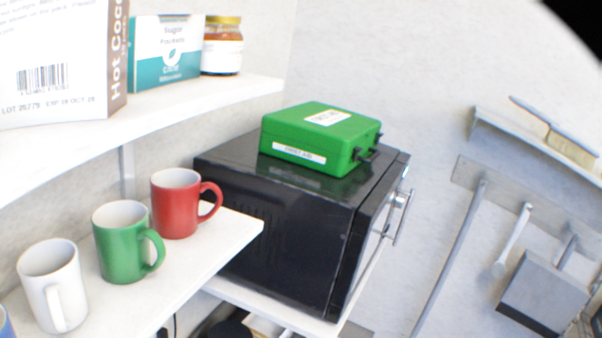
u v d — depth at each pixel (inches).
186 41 15.32
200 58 16.99
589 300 34.53
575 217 31.21
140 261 20.47
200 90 15.57
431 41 28.36
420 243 44.71
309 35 33.93
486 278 42.58
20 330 18.09
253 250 31.68
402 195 38.05
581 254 33.23
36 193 19.13
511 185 33.88
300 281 31.39
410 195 34.33
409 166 39.31
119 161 24.18
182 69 16.37
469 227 39.98
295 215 27.72
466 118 32.22
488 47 25.54
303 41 34.74
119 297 20.43
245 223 26.54
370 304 54.27
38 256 17.44
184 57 15.94
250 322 52.76
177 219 23.17
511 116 29.21
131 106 13.17
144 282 21.42
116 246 19.00
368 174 29.90
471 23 24.63
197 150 31.81
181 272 22.29
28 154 9.62
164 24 13.40
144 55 13.69
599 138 24.20
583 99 22.79
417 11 26.63
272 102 39.20
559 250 34.81
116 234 18.46
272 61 34.45
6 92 10.41
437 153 36.59
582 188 28.90
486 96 29.37
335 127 27.81
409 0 26.09
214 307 51.16
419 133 36.17
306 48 35.23
